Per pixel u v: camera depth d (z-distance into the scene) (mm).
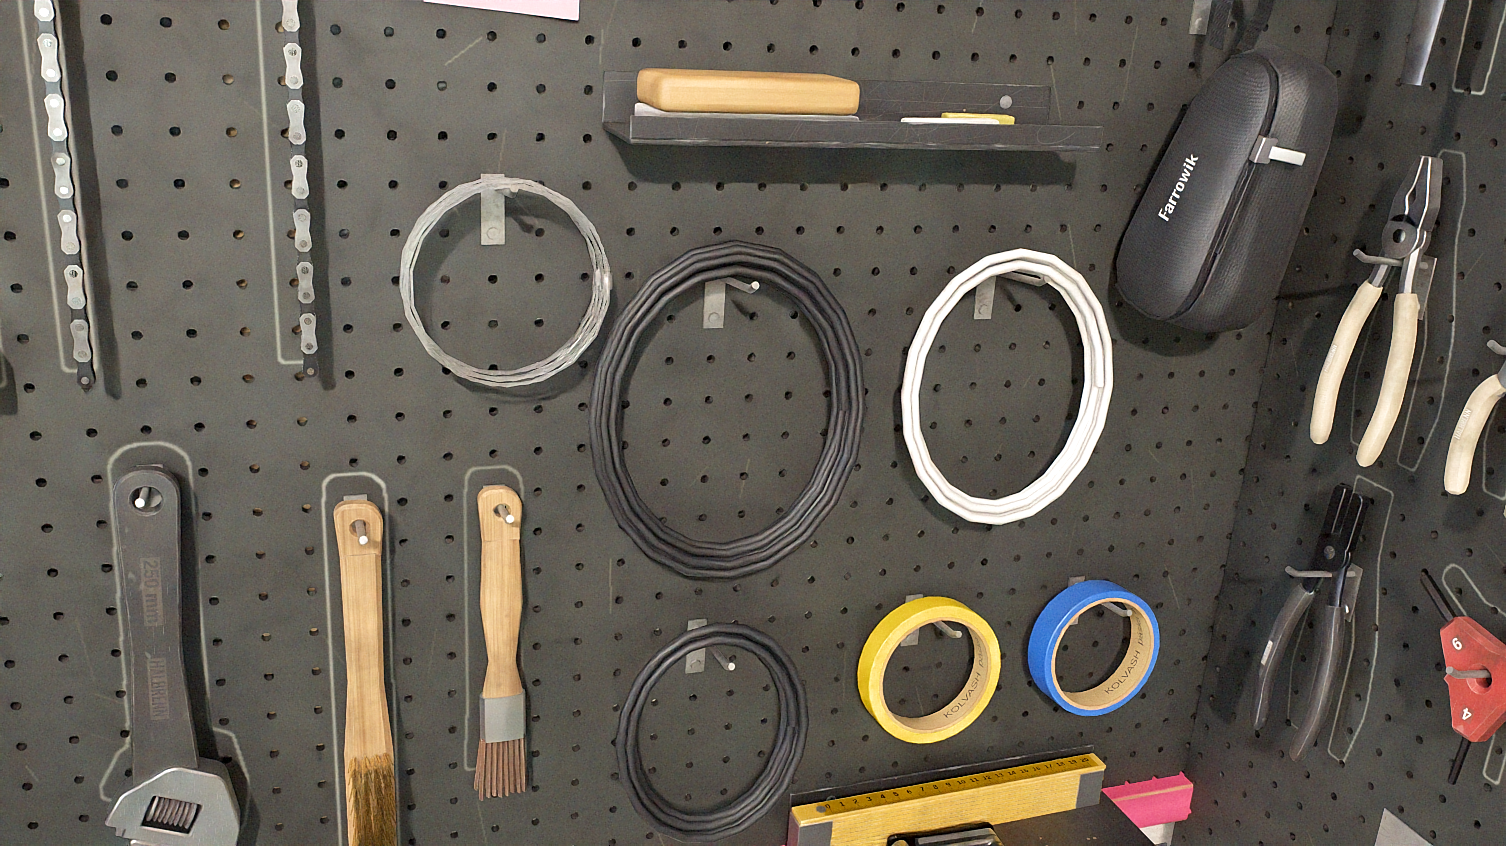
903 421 766
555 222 700
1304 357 863
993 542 872
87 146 613
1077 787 926
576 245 708
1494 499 732
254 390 676
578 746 818
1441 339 760
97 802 721
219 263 650
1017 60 761
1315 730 827
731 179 726
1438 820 781
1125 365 860
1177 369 876
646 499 774
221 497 689
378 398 699
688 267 695
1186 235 750
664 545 730
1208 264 747
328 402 691
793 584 829
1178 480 908
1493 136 720
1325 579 857
